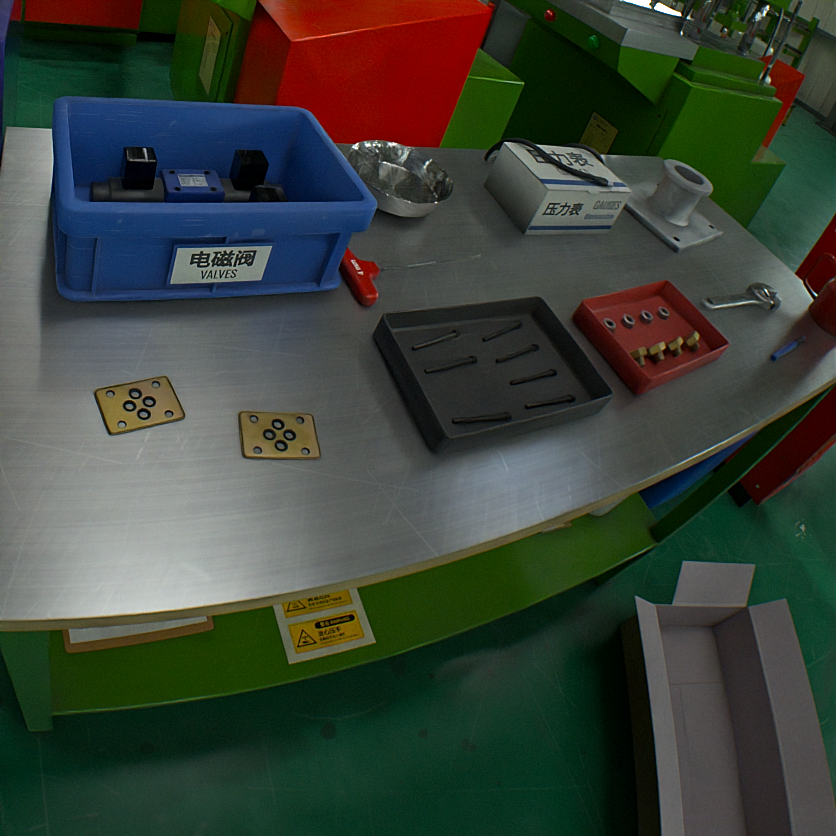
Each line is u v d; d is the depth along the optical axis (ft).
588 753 2.197
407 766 2.267
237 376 1.683
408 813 2.011
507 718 2.489
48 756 2.187
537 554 2.930
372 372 1.762
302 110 2.369
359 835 1.912
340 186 2.047
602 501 1.414
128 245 1.753
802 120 16.583
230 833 1.921
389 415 1.622
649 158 3.607
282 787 2.168
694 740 2.097
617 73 5.935
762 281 2.474
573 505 1.366
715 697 2.335
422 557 1.230
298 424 1.554
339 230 1.863
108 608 1.051
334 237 1.920
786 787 1.408
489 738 2.384
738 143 6.446
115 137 2.234
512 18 10.871
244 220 1.751
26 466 1.319
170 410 1.538
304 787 2.170
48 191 2.289
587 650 2.849
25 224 2.101
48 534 1.178
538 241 2.528
